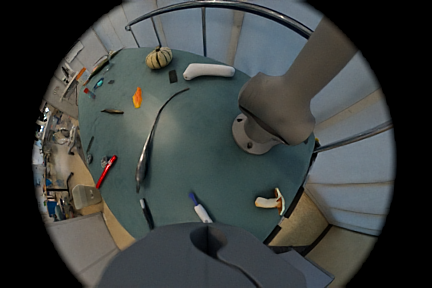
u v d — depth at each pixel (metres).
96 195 0.749
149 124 0.226
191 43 0.372
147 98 0.237
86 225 0.430
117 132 0.220
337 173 0.396
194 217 0.203
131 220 0.190
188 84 0.247
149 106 0.233
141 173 0.190
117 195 0.197
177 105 0.236
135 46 0.475
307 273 0.288
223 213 0.207
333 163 0.394
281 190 0.218
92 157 0.204
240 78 0.258
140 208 0.198
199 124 0.231
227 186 0.215
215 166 0.219
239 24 0.170
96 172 0.200
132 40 0.372
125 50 0.312
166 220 0.198
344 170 0.324
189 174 0.214
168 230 0.052
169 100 0.237
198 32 0.278
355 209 0.271
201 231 0.071
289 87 0.079
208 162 0.220
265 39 0.193
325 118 0.287
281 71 0.291
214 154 0.222
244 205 0.211
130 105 0.233
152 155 0.216
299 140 0.114
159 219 0.198
